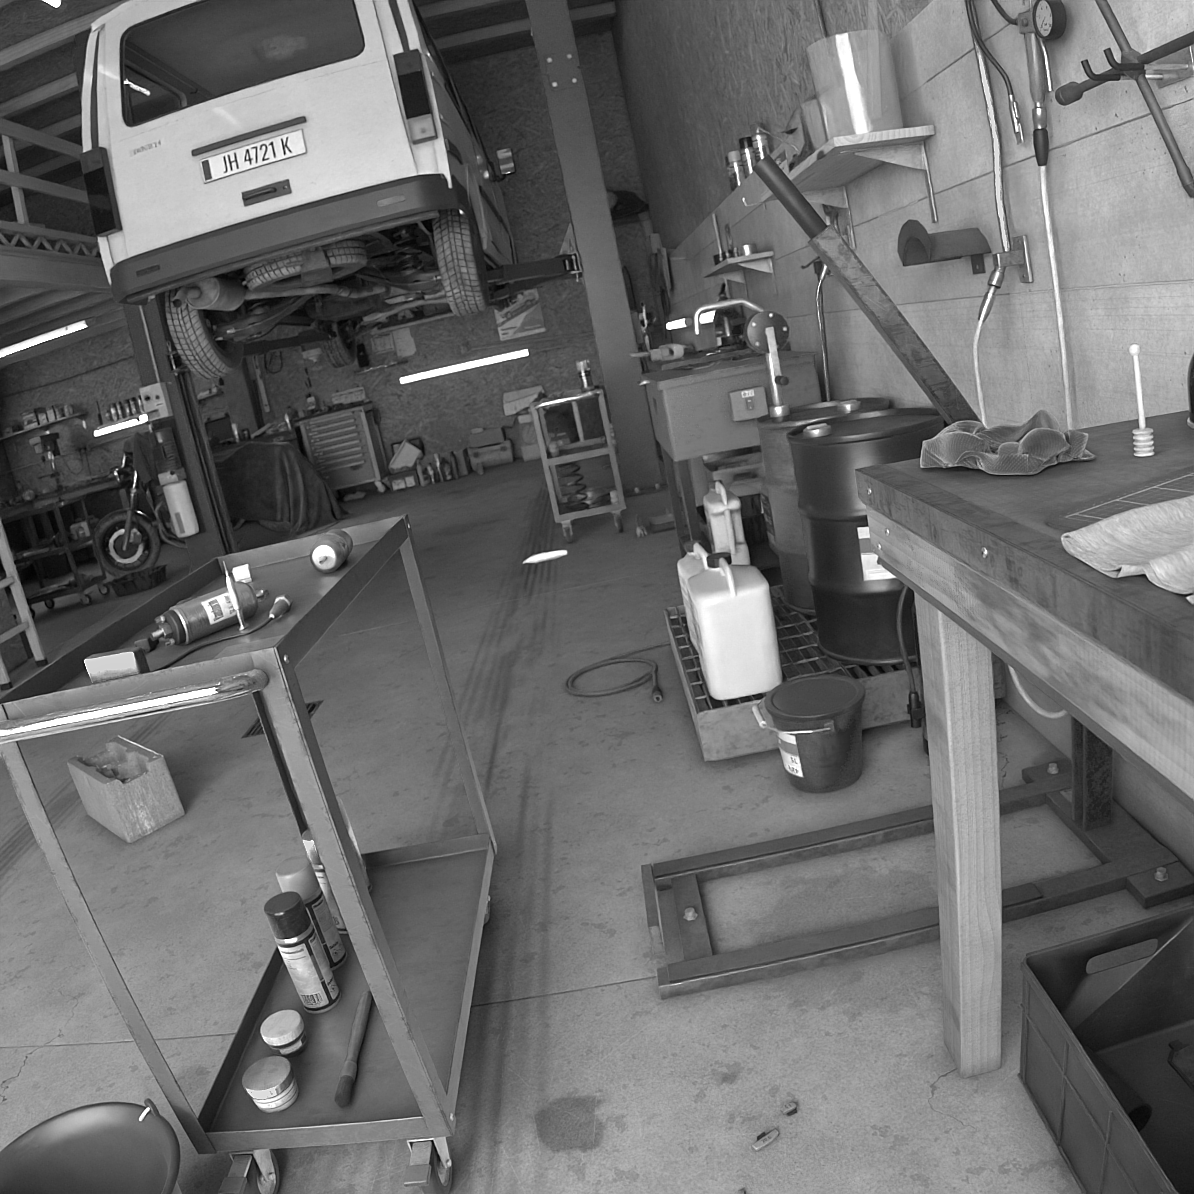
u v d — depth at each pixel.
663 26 5.487
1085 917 1.389
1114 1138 0.819
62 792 2.878
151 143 3.806
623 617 3.534
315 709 3.210
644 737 2.455
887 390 2.637
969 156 1.717
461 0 6.908
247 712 3.332
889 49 1.944
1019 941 1.380
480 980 1.588
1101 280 1.366
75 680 1.085
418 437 9.660
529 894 1.833
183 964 1.778
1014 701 2.135
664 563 4.204
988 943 1.078
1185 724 0.444
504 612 3.951
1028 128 1.454
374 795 2.430
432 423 9.661
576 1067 1.334
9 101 6.154
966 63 1.602
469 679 3.198
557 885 1.846
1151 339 1.267
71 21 5.251
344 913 0.982
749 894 1.684
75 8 5.107
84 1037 1.566
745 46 3.609
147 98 7.014
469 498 7.608
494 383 9.563
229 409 9.370
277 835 2.298
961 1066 1.139
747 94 3.806
